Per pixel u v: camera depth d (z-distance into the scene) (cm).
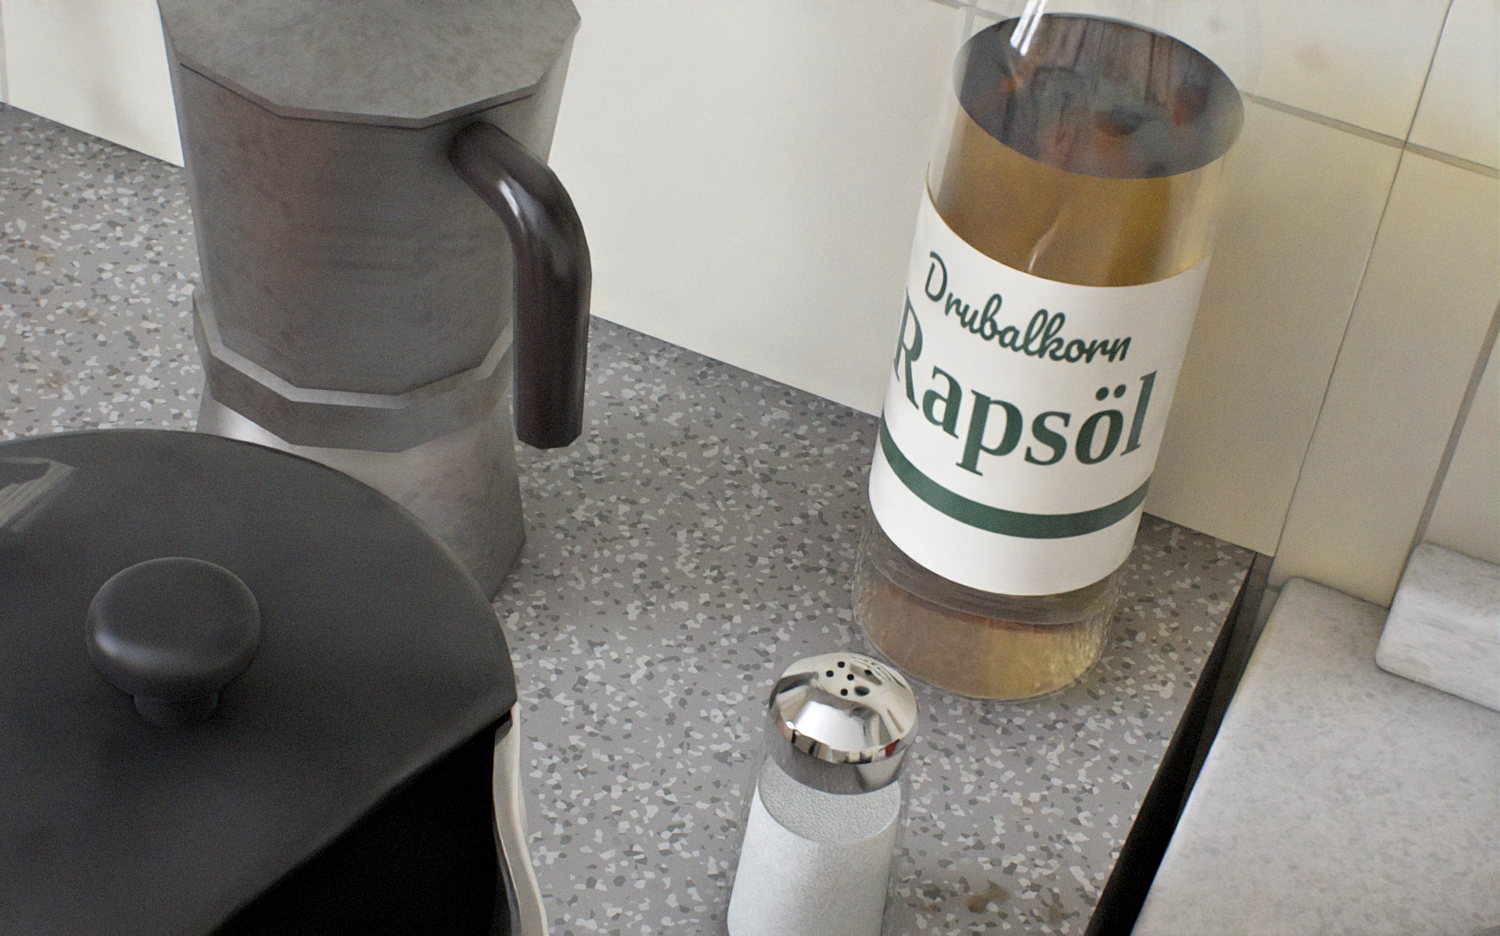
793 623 76.5
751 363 84.2
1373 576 79.6
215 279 68.3
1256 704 75.9
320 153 63.6
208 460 45.8
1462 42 69.4
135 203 87.2
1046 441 68.6
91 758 40.3
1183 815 72.8
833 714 62.1
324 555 44.2
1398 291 74.1
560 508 79.0
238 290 68.0
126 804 39.9
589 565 77.3
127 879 39.1
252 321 68.4
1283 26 71.0
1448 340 74.3
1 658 41.6
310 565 43.9
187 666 39.5
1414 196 72.3
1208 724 86.3
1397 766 74.7
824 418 83.2
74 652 41.8
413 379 69.1
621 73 79.9
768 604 77.0
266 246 66.2
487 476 73.5
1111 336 66.7
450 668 42.9
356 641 42.8
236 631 40.0
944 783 72.7
